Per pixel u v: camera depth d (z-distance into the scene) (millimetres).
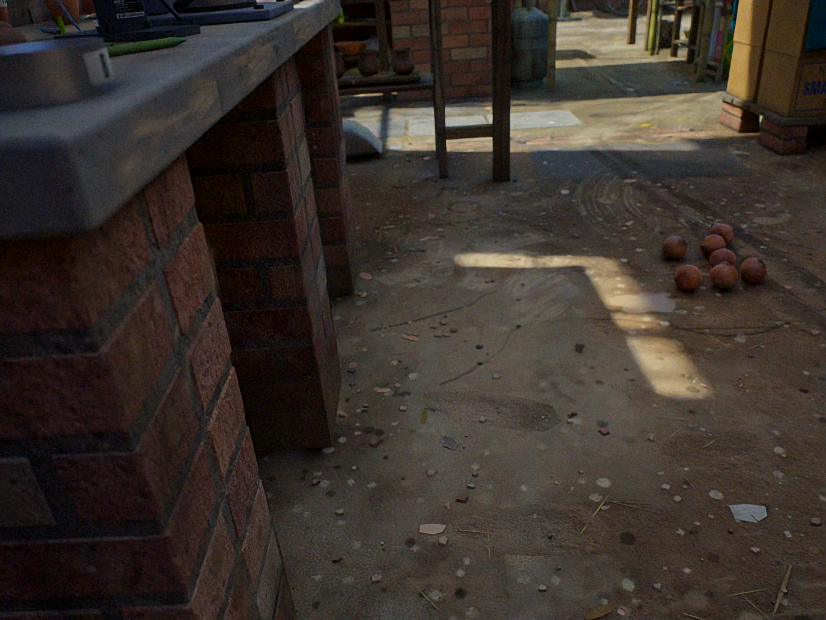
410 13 4328
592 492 1218
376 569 1096
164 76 513
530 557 1097
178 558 534
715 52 4737
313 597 1055
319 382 1299
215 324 670
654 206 2498
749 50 3173
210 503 624
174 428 541
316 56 1672
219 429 661
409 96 4585
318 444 1372
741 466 1250
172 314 564
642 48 6192
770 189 2583
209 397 639
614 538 1120
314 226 1344
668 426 1368
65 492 494
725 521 1135
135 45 684
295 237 1150
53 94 427
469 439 1374
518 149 3323
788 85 2861
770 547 1079
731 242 2158
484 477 1272
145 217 521
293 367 1282
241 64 719
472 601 1029
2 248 396
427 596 1043
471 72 4516
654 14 5612
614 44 6552
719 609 986
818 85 2829
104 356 436
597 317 1786
